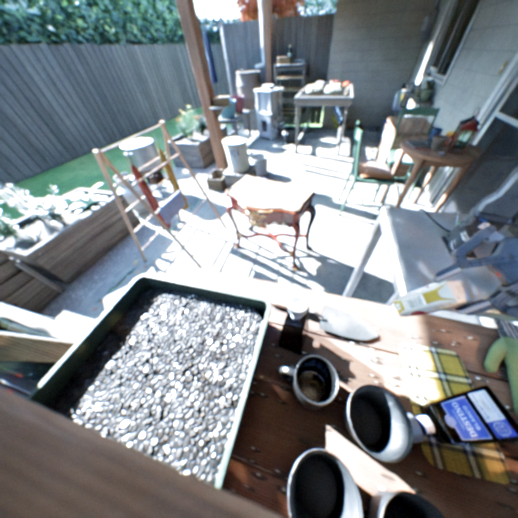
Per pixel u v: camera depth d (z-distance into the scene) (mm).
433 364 441
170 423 343
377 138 4115
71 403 371
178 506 67
